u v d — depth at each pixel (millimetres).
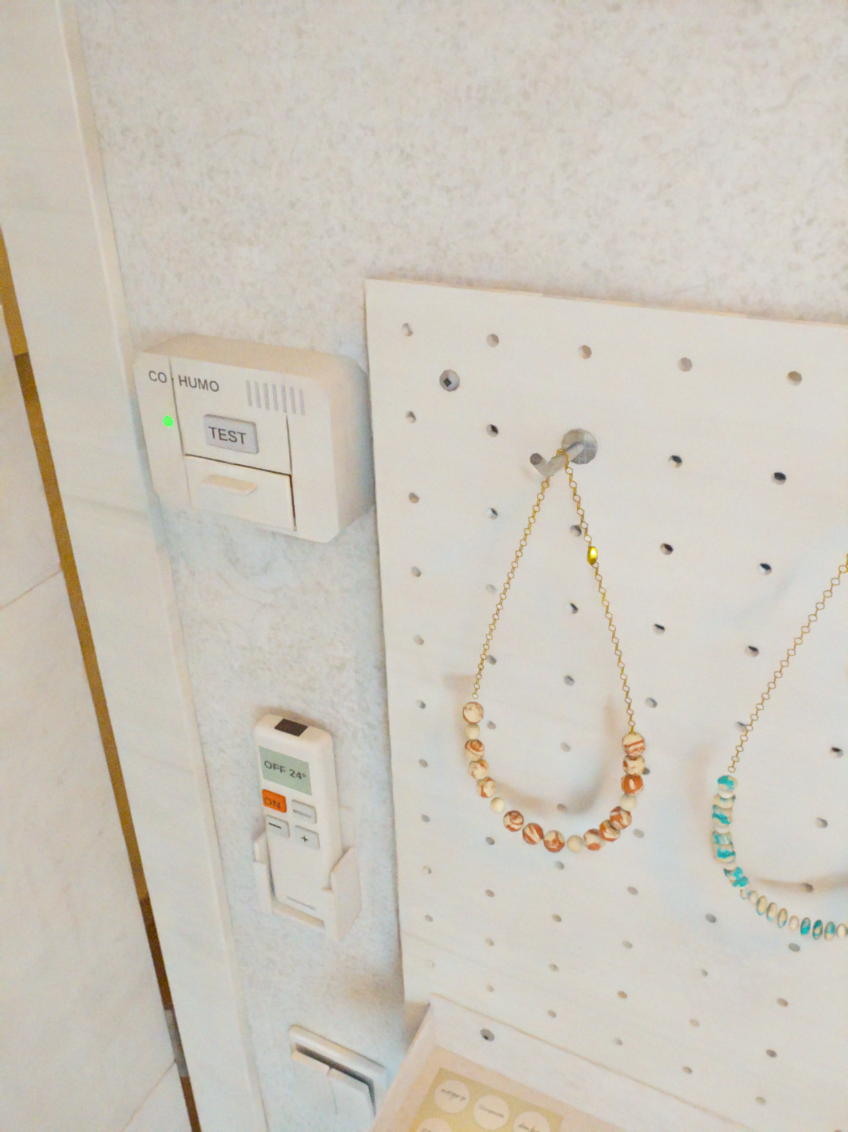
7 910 673
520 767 525
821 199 366
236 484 505
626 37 372
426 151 427
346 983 734
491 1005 625
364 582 552
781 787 456
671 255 399
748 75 359
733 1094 560
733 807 473
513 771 528
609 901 538
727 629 433
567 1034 603
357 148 441
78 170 502
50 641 662
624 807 469
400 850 599
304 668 605
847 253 370
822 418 375
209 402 500
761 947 503
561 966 579
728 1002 530
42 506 633
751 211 378
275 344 508
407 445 468
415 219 443
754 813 469
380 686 582
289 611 589
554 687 491
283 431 486
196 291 517
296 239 476
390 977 705
